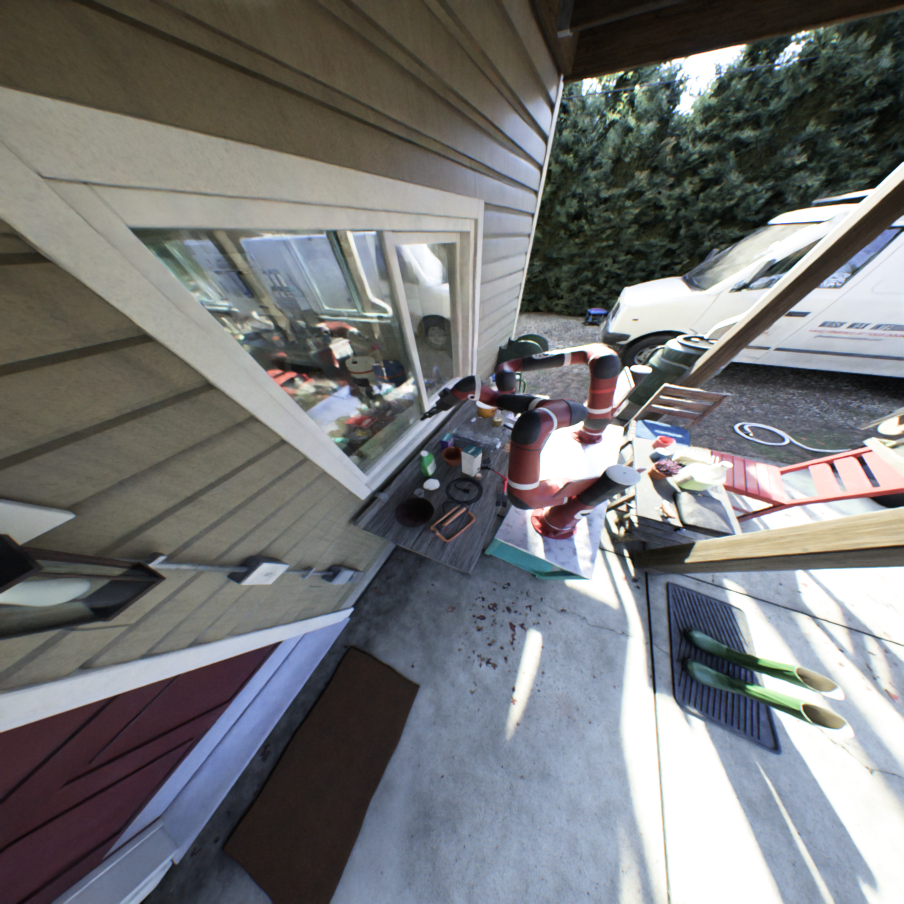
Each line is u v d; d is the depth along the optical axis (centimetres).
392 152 54.6
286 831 88.8
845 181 358.3
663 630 130.7
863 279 220.8
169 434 40.1
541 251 564.9
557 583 149.9
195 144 30.7
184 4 26.9
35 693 37.3
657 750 101.1
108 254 28.4
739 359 308.1
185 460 43.8
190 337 37.2
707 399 180.8
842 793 91.6
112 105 25.5
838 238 115.5
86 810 66.5
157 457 39.8
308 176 42.3
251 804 93.6
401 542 96.9
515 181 115.7
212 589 57.9
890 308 227.6
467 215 88.3
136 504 40.0
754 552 91.8
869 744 100.1
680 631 129.5
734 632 128.8
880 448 83.7
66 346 29.6
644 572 153.3
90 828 69.5
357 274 703.1
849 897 77.4
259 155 36.0
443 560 90.9
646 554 150.1
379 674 120.1
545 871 82.0
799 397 305.2
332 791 95.0
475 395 91.4
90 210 27.2
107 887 73.8
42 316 26.7
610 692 113.6
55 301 27.1
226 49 31.3
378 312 750.1
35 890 63.8
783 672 98.1
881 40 290.4
